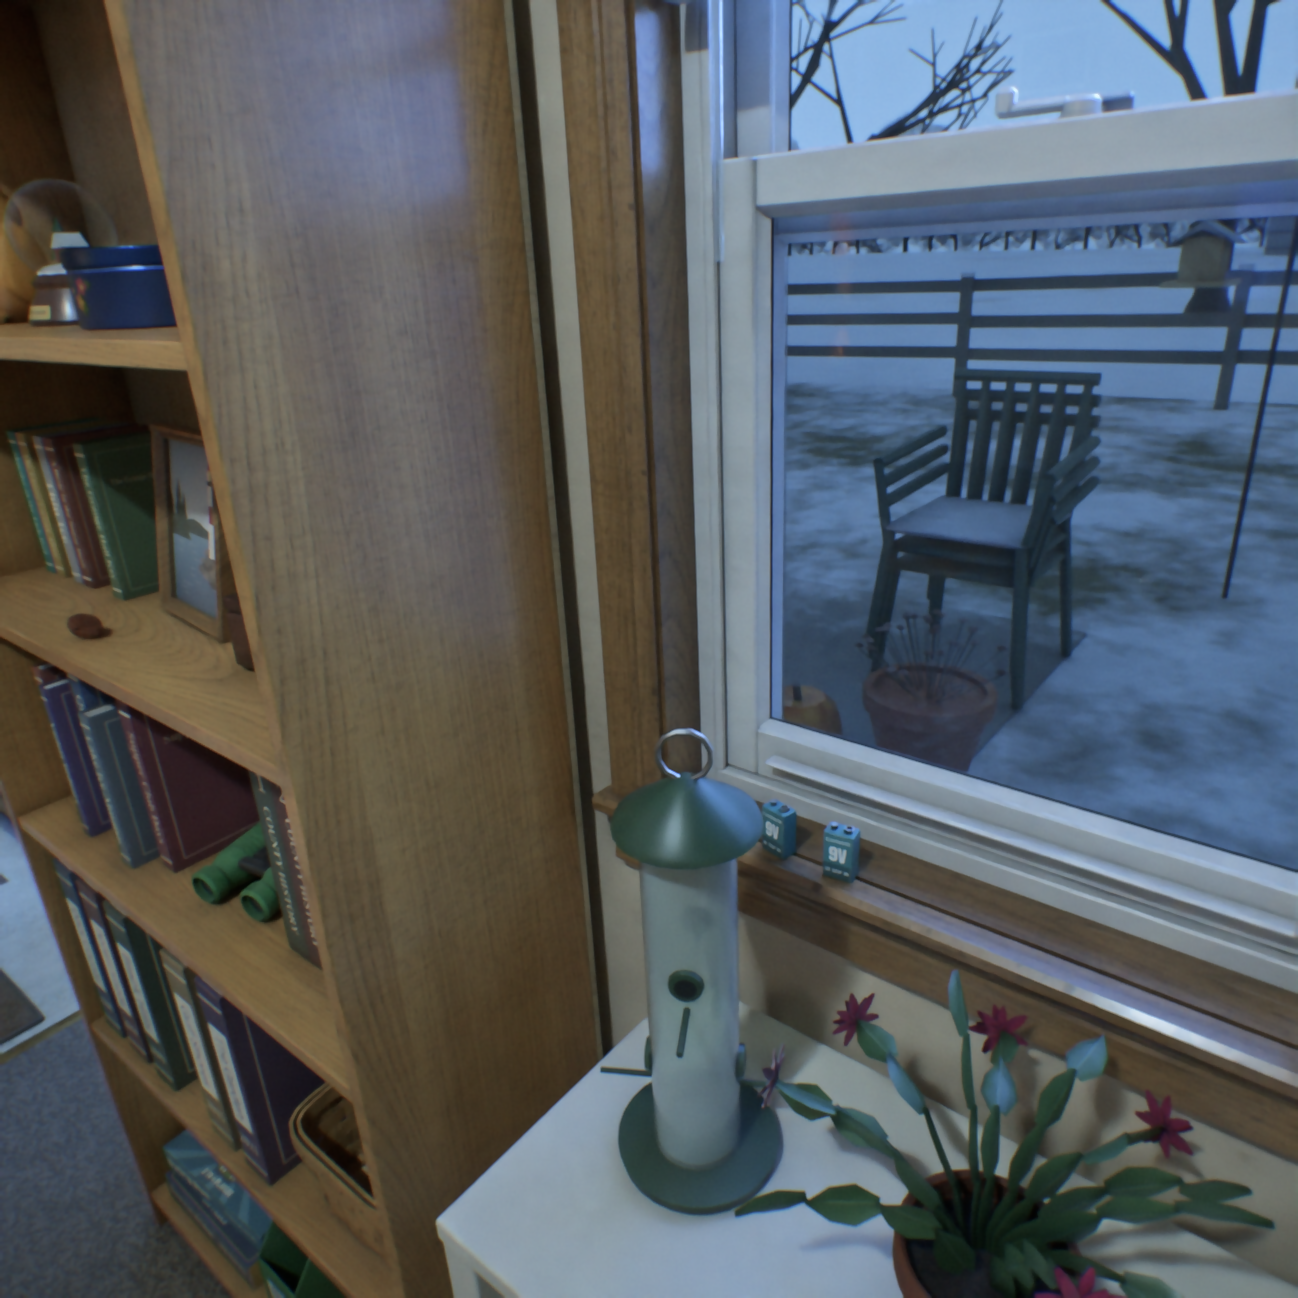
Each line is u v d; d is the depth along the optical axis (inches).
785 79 28.06
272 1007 35.82
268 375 23.65
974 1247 22.90
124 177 42.87
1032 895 29.32
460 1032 34.42
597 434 30.85
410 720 29.55
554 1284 25.60
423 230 26.29
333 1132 44.64
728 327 29.97
